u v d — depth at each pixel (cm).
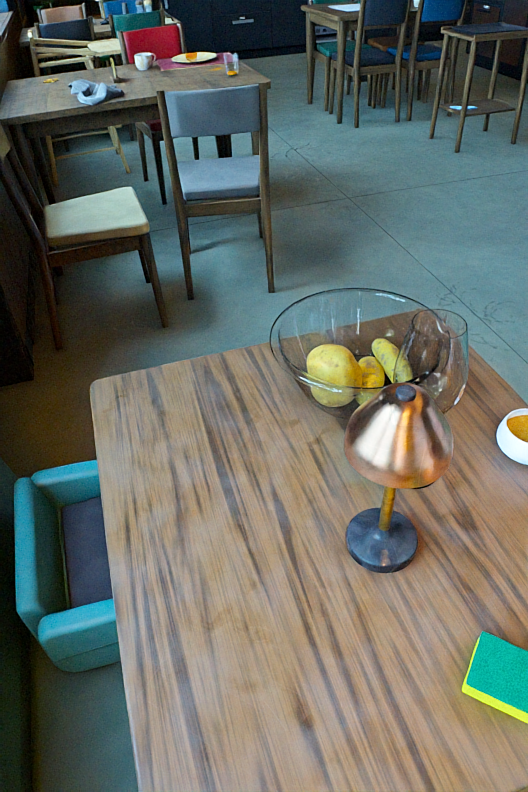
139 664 56.2
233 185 227.7
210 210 229.7
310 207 319.0
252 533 67.5
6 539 90.5
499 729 49.9
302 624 58.6
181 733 51.1
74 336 233.2
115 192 228.5
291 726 51.2
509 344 215.5
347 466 74.7
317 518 68.7
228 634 58.2
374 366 84.4
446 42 359.3
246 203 229.0
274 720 51.6
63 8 440.9
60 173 384.0
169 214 321.0
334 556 64.6
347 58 414.7
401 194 327.8
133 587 62.7
